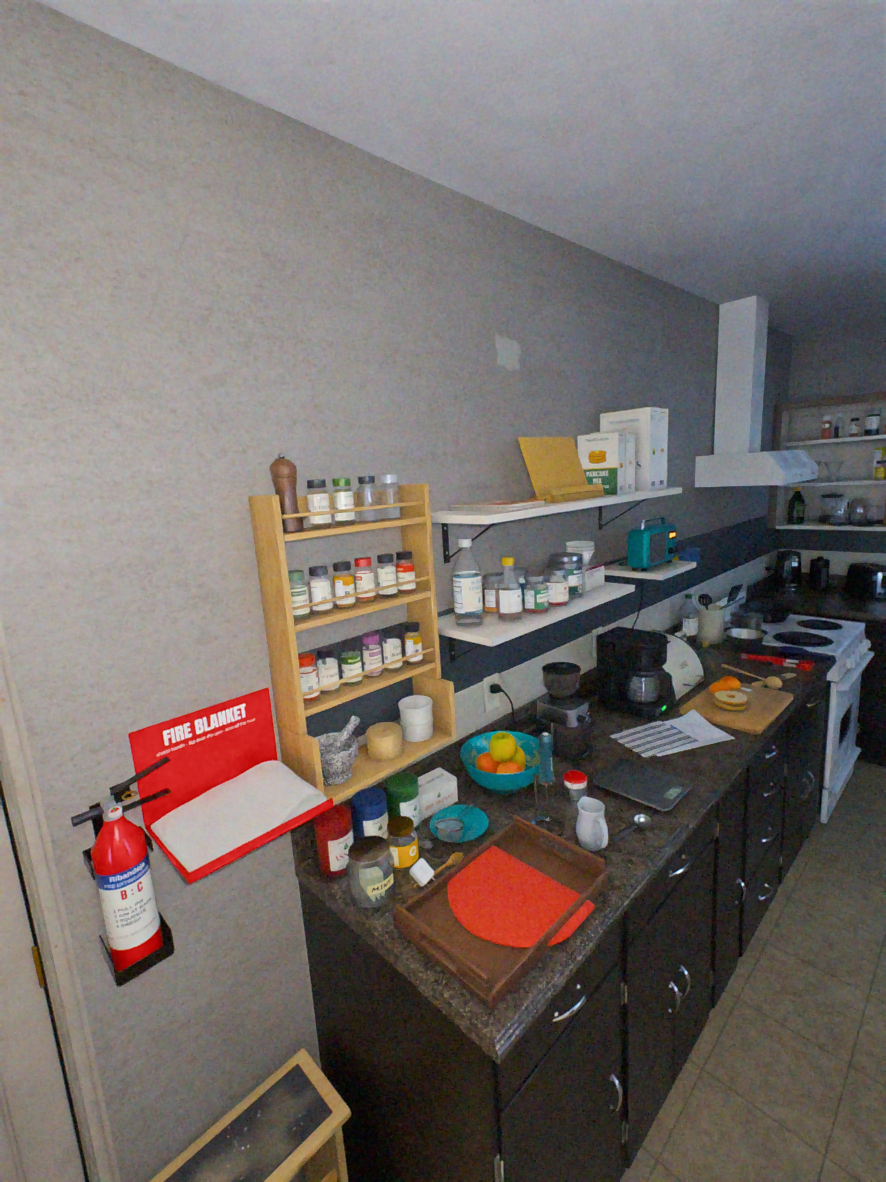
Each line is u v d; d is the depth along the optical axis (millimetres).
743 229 1855
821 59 1086
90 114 916
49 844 962
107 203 942
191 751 1125
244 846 984
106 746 1021
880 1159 1467
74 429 939
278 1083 1292
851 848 2576
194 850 987
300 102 1106
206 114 1036
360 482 1288
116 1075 1095
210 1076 1235
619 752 1738
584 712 1712
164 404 1031
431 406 1492
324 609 1227
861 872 2430
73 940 1017
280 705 1228
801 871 2451
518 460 1773
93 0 862
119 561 1005
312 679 1220
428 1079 1066
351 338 1297
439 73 1049
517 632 1420
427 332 1457
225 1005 1242
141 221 979
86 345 940
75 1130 1157
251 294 1125
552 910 1111
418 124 1194
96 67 917
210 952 1204
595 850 1300
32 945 975
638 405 2283
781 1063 1697
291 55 986
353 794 1436
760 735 1793
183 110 1009
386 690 1479
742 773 1735
